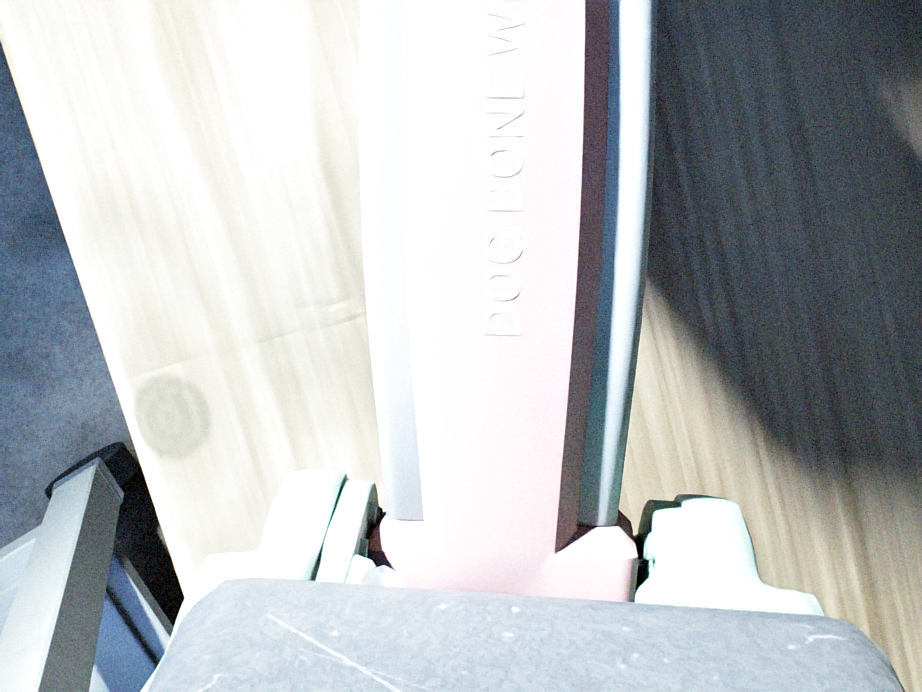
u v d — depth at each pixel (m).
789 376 0.249
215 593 0.058
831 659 0.055
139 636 0.888
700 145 0.239
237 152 0.222
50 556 0.787
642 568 0.146
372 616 0.057
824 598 0.256
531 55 0.133
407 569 0.140
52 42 0.214
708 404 0.246
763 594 0.125
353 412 0.232
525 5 0.133
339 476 0.147
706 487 0.248
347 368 0.231
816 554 0.255
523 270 0.135
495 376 0.137
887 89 0.245
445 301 0.136
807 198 0.245
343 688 0.051
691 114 0.238
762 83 0.240
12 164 1.029
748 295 0.245
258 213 0.224
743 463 0.249
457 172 0.135
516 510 0.138
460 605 0.058
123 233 0.220
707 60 0.237
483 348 0.137
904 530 0.258
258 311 0.226
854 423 0.253
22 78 0.215
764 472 0.250
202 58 0.219
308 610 0.057
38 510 1.067
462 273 0.136
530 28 0.133
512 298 0.136
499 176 0.134
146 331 0.223
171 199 0.221
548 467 0.137
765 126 0.241
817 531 0.254
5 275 1.039
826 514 0.254
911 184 0.249
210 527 0.229
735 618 0.058
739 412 0.247
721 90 0.239
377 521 0.149
